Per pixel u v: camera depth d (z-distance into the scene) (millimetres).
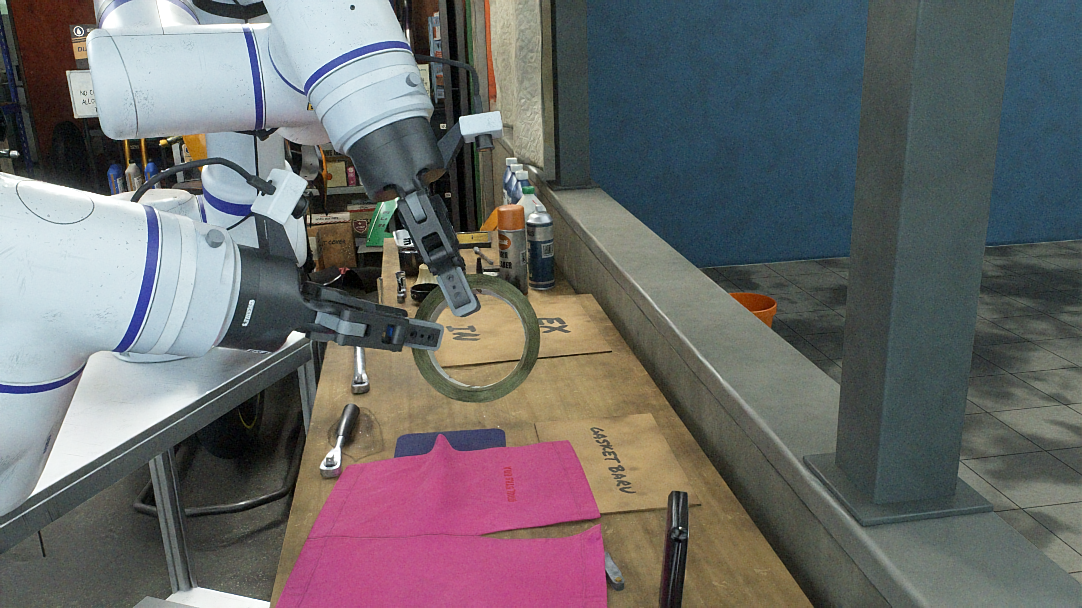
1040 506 2575
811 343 3882
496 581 972
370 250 5221
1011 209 5267
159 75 792
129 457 1314
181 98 805
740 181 4951
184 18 865
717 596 942
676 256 1873
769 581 964
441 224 762
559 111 2582
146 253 560
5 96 9645
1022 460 2836
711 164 4897
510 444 1293
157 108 802
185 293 575
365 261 5456
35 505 1167
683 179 4899
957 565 814
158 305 567
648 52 4663
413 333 693
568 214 2348
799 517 1016
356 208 5440
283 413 3358
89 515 2696
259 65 825
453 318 1834
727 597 940
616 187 4849
